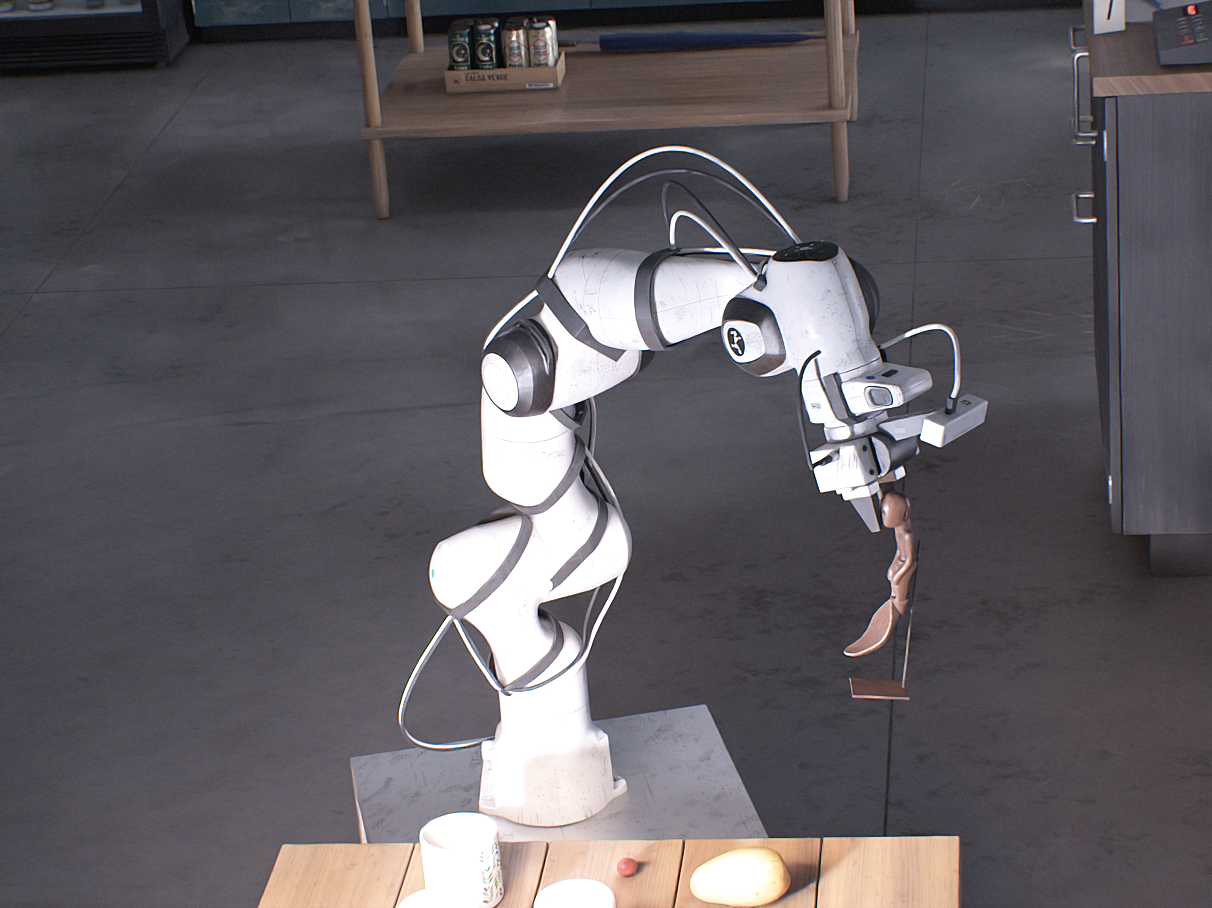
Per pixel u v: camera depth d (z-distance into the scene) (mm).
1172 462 5939
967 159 8485
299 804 5452
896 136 8718
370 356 7435
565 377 3626
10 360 7585
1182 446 5925
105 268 8164
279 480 6783
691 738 4154
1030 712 5570
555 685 3912
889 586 6083
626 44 8741
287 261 8111
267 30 10126
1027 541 6227
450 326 7583
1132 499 5976
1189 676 5652
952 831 5208
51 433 7129
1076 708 5571
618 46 8746
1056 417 6796
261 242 8267
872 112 8941
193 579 6344
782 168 8528
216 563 6408
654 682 5781
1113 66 5726
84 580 6378
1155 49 5807
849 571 6158
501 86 8500
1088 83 9050
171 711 5813
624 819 3969
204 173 8862
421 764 4141
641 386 7135
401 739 5646
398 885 3684
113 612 6227
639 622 6016
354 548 6427
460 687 5819
